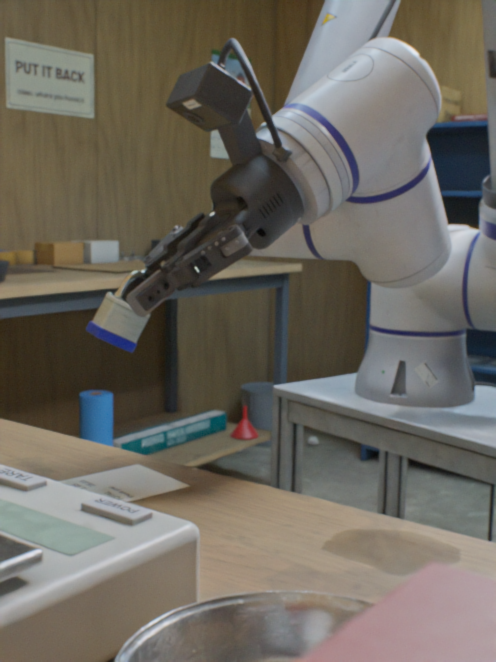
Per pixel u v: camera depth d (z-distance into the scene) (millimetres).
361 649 141
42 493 501
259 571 543
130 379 3752
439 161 3879
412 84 770
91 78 3404
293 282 4431
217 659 405
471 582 167
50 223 3314
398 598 159
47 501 488
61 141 3318
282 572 542
